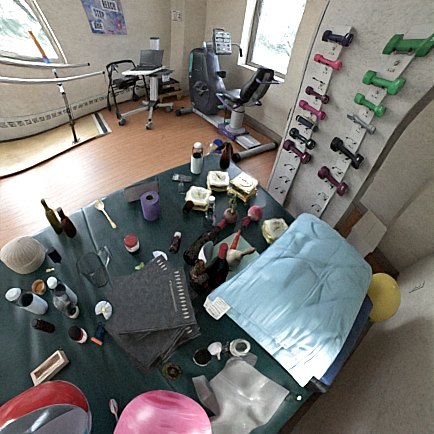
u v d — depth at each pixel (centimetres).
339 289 63.8
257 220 121.3
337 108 100.6
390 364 77.9
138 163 222.1
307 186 147.8
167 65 321.6
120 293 81.8
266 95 253.4
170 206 123.9
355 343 70.5
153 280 87.3
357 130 95.1
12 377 62.0
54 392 47.3
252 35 225.7
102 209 114.5
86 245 102.4
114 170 212.7
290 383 73.1
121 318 75.6
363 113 86.9
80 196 187.1
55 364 62.3
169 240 110.6
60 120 264.6
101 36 227.2
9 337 68.8
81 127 262.5
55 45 218.9
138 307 79.6
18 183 189.8
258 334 68.0
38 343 68.6
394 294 75.7
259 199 134.8
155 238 110.4
